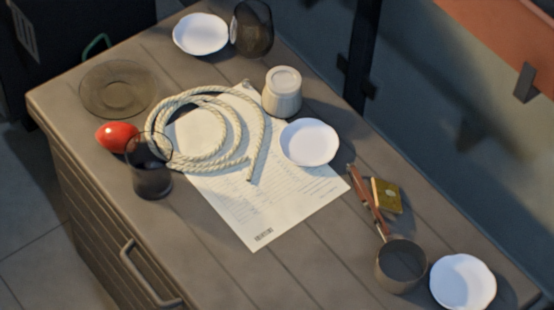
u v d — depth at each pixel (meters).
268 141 1.715
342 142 1.719
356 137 1.726
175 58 1.823
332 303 1.534
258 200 1.642
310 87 1.790
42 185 2.326
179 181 1.662
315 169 1.682
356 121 1.747
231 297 1.536
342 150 1.708
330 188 1.660
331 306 1.531
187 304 1.561
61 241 2.238
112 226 1.774
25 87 2.271
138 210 1.626
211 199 1.641
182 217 1.620
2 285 2.169
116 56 1.823
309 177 1.672
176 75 1.799
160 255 1.577
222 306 1.527
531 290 1.556
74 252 2.222
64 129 1.721
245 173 1.674
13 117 2.315
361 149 1.711
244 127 1.732
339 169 1.685
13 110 2.297
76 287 2.170
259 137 1.708
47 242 2.236
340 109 1.762
